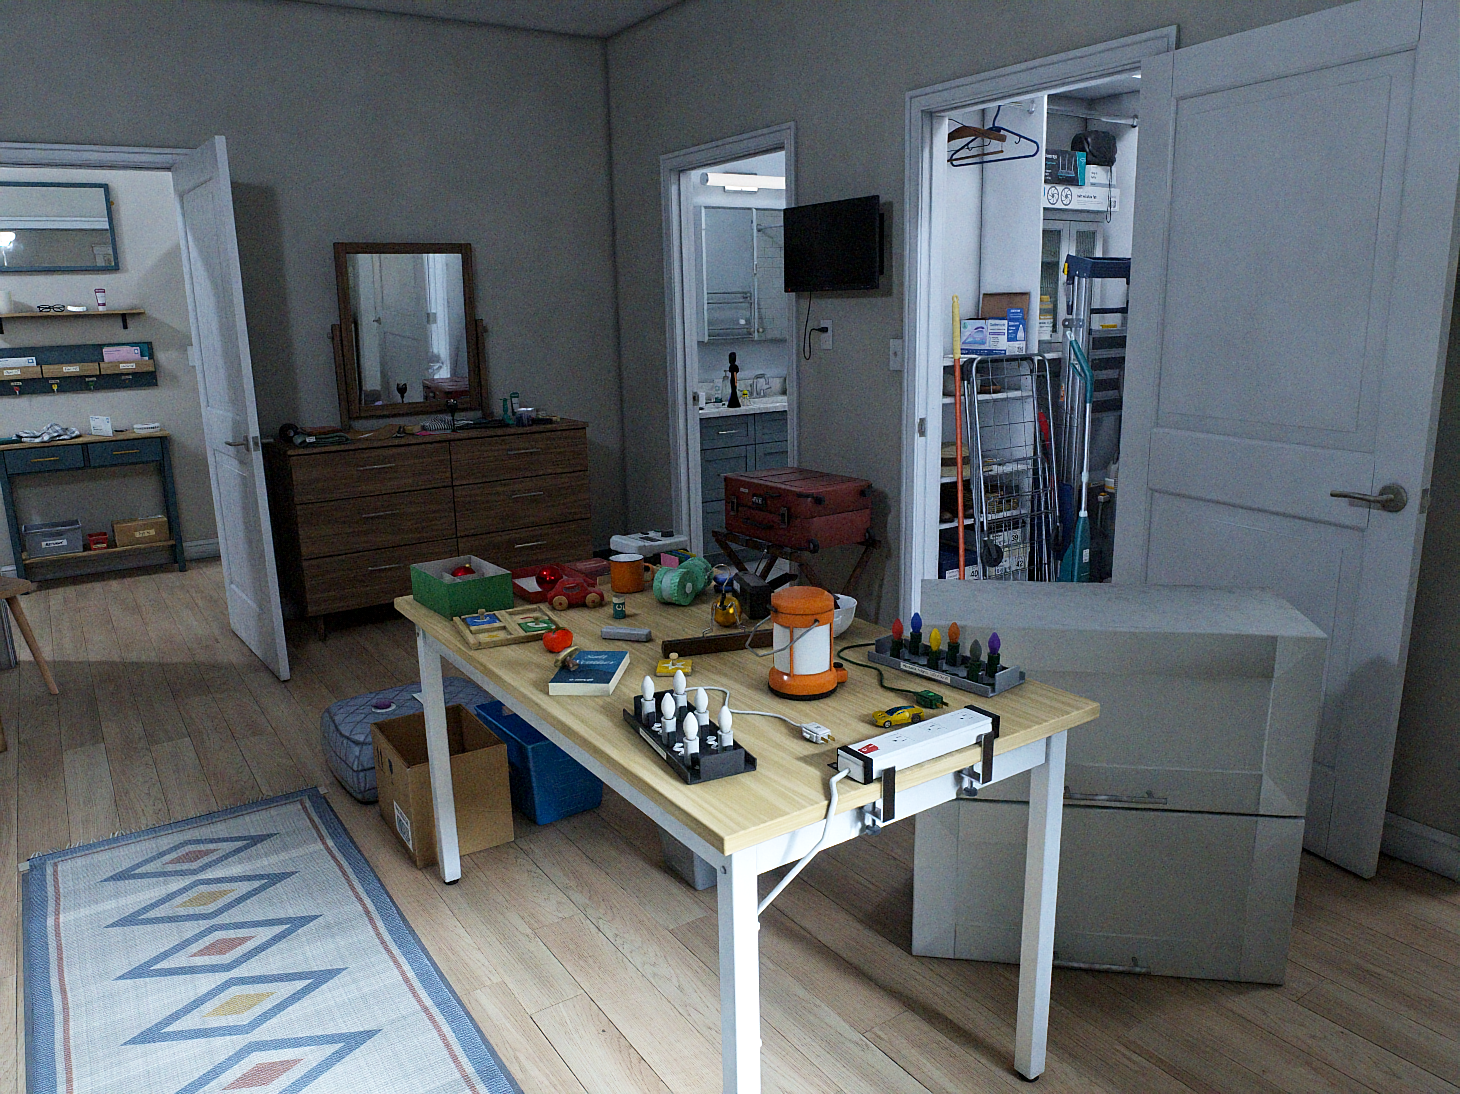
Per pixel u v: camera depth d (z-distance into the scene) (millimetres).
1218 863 2073
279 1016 2082
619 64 5147
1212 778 2029
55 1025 2058
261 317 4571
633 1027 2042
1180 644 1981
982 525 4154
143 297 5766
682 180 4931
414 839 2629
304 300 4658
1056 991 2113
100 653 4434
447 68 4820
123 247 5667
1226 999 2068
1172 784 2047
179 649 4467
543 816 2855
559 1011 2094
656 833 2805
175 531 5793
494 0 4505
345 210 4686
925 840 2174
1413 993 2059
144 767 3283
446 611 2249
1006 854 2154
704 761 1441
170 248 5796
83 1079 1909
